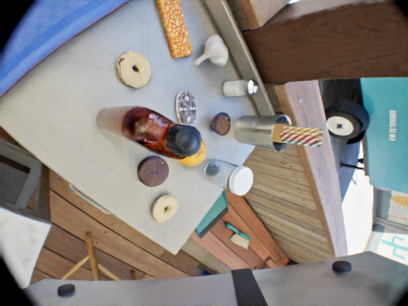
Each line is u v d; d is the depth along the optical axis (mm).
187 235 496
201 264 1847
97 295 58
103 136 338
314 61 395
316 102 605
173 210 436
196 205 498
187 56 413
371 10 264
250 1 371
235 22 415
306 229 1169
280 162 793
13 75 214
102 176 347
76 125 308
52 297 55
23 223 323
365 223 7603
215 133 498
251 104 565
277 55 439
